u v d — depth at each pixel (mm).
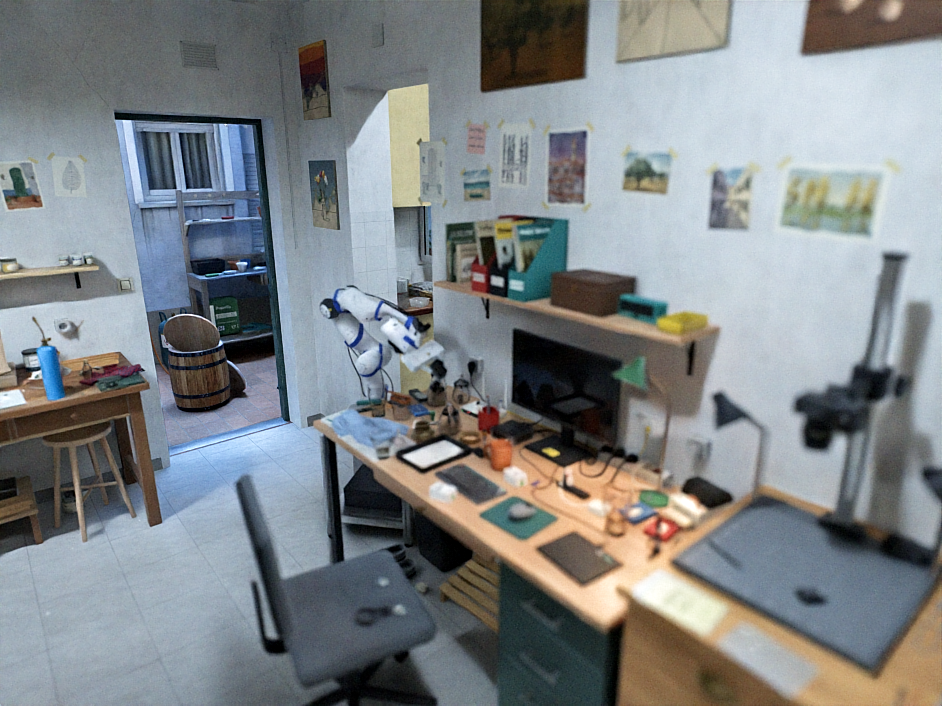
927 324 1478
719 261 1859
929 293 1463
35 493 3379
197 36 3404
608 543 1786
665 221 1976
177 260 5725
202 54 3436
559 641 1666
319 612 1933
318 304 4130
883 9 1415
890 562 1449
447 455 2315
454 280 2606
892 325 1412
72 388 2911
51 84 3037
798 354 1728
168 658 2333
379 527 3173
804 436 1341
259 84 3671
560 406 2279
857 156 1526
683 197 1912
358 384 3891
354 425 2480
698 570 1424
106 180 3276
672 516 1848
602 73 2056
